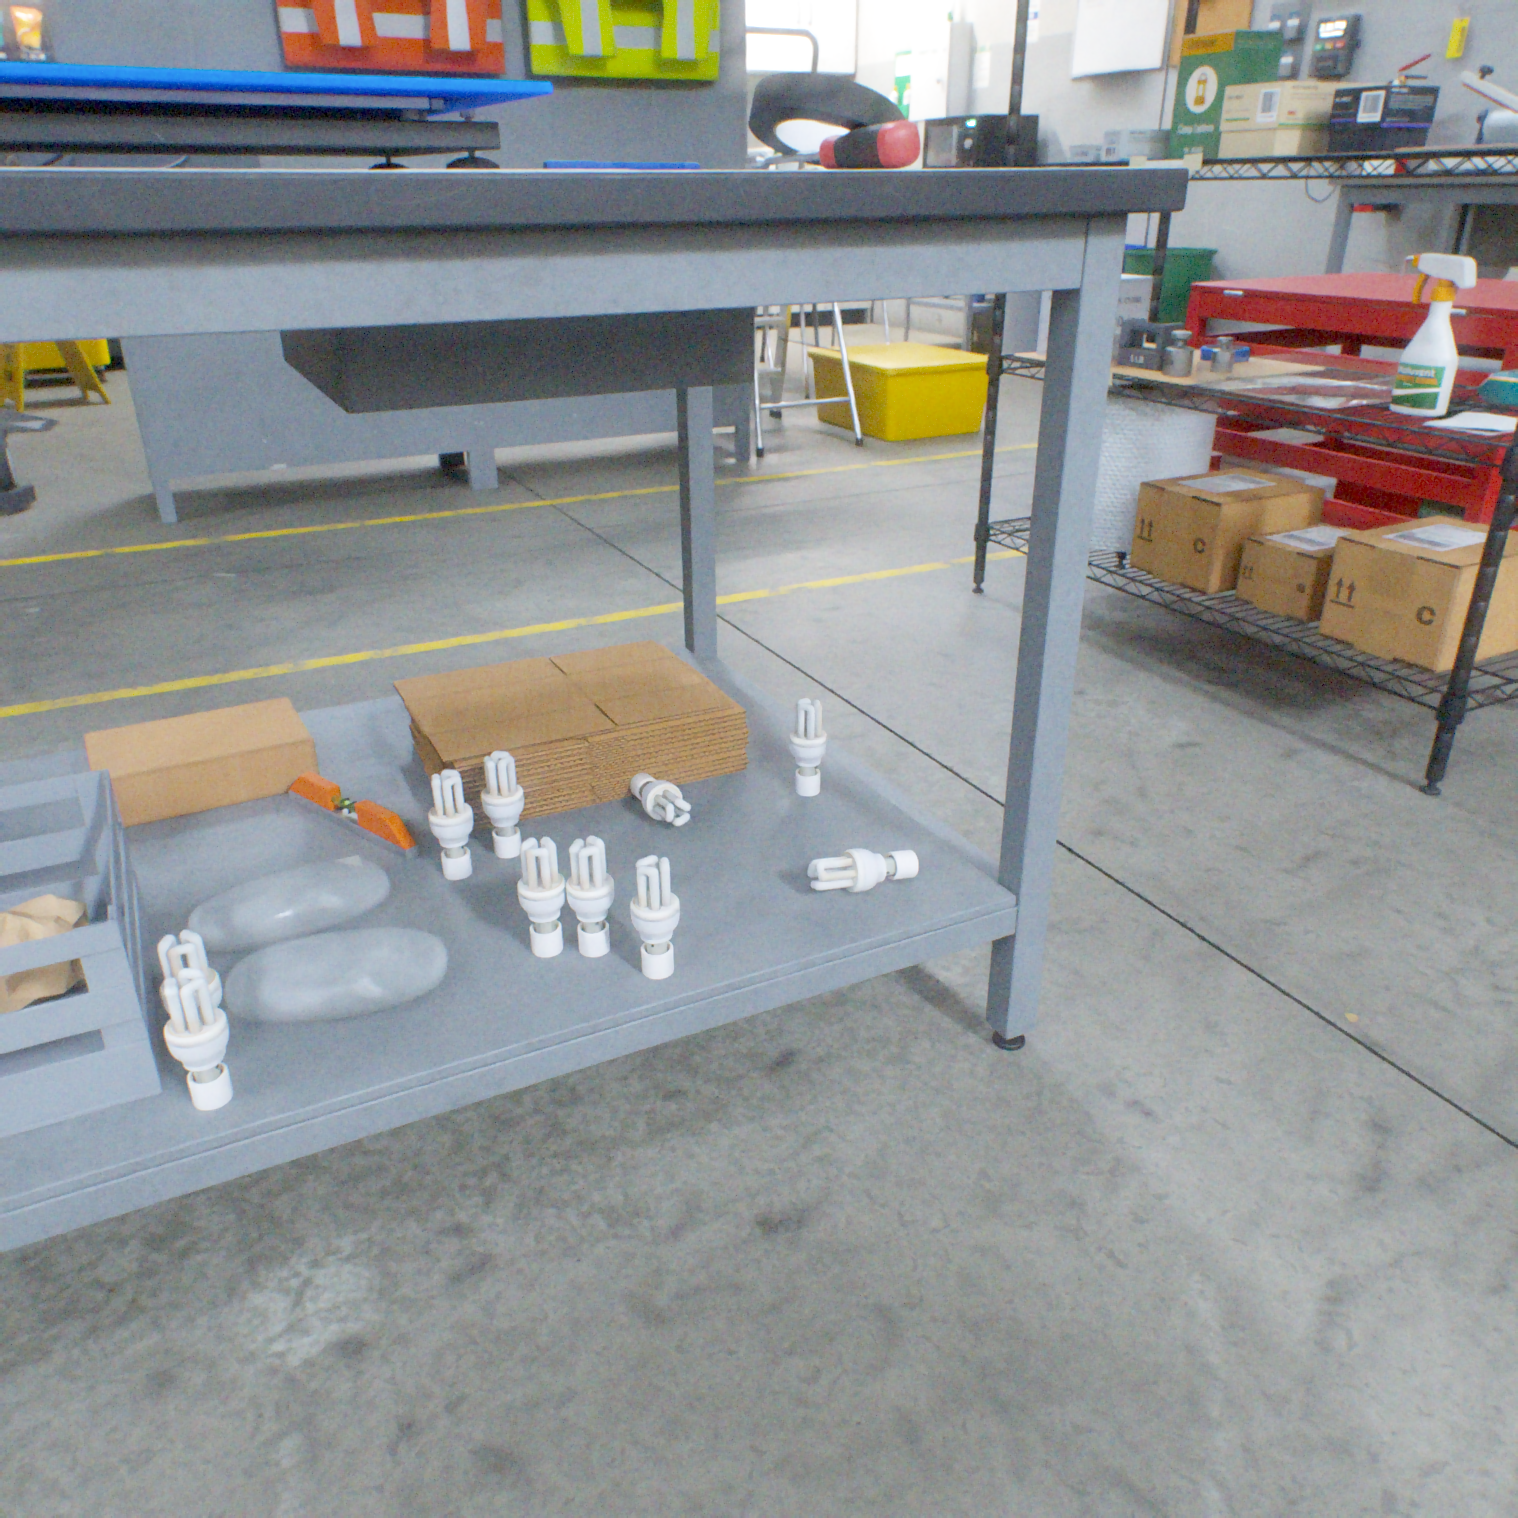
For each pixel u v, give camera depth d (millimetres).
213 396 3383
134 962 979
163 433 3363
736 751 1497
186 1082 992
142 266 702
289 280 737
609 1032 1068
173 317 718
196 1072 953
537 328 1201
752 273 864
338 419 3547
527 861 1102
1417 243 4739
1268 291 2593
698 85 3642
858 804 1425
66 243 683
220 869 1301
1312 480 2717
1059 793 1204
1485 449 2247
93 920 1201
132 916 1054
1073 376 1021
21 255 676
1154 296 2720
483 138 908
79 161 1223
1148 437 2428
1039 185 903
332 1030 1051
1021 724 1178
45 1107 942
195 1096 958
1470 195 3867
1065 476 1056
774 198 818
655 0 3446
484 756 1360
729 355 1300
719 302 861
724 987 1110
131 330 711
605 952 1151
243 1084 989
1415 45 4606
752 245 856
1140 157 2144
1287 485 2311
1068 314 1011
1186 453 2456
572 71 3412
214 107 1032
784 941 1168
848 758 1568
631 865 1301
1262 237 5349
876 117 928
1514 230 4415
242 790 1435
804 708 1397
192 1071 966
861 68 7739
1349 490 3132
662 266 834
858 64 7760
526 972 1126
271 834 1370
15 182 637
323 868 1301
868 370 4424
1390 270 4857
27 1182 896
